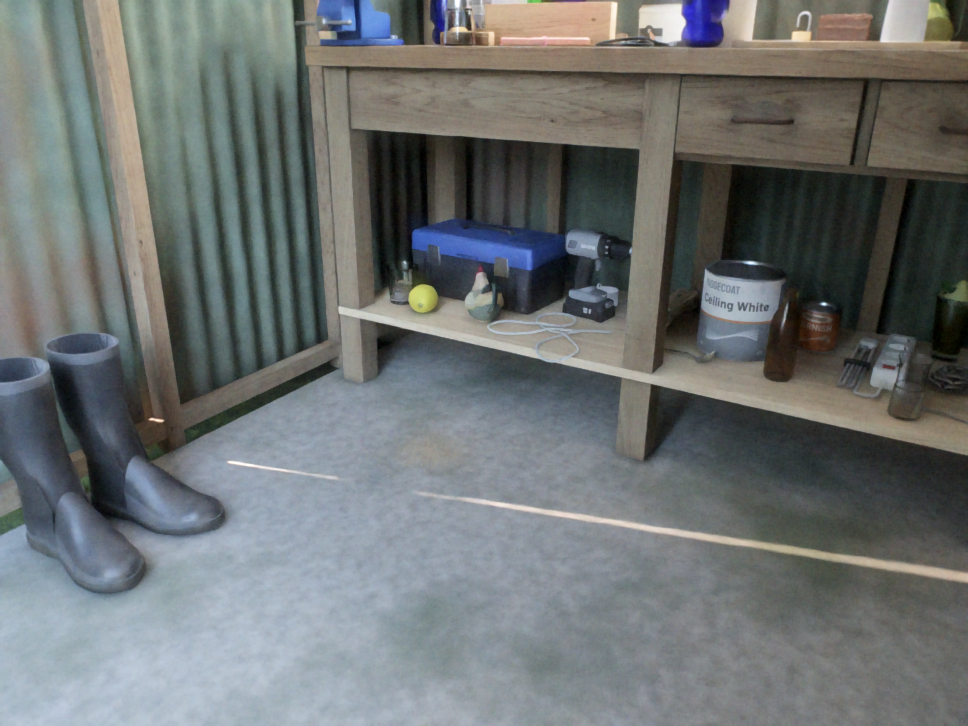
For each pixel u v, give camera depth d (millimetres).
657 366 1712
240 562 1425
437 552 1455
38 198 1482
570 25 1730
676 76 1462
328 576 1389
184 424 1830
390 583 1371
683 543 1483
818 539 1496
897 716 1101
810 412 1528
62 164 1501
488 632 1258
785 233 2052
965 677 1169
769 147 1412
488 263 2063
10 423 1326
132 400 1753
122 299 1673
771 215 2046
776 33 1913
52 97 1459
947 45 1258
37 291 1519
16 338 1496
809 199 1990
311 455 1795
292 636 1248
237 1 1770
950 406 1542
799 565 1421
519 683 1158
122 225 1628
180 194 1745
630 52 1459
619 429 1778
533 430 1915
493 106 1695
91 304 1612
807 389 1616
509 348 1862
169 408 1781
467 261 2101
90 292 1607
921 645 1232
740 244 2116
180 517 1486
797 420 1969
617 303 2120
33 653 1210
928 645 1232
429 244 2160
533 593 1348
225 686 1150
